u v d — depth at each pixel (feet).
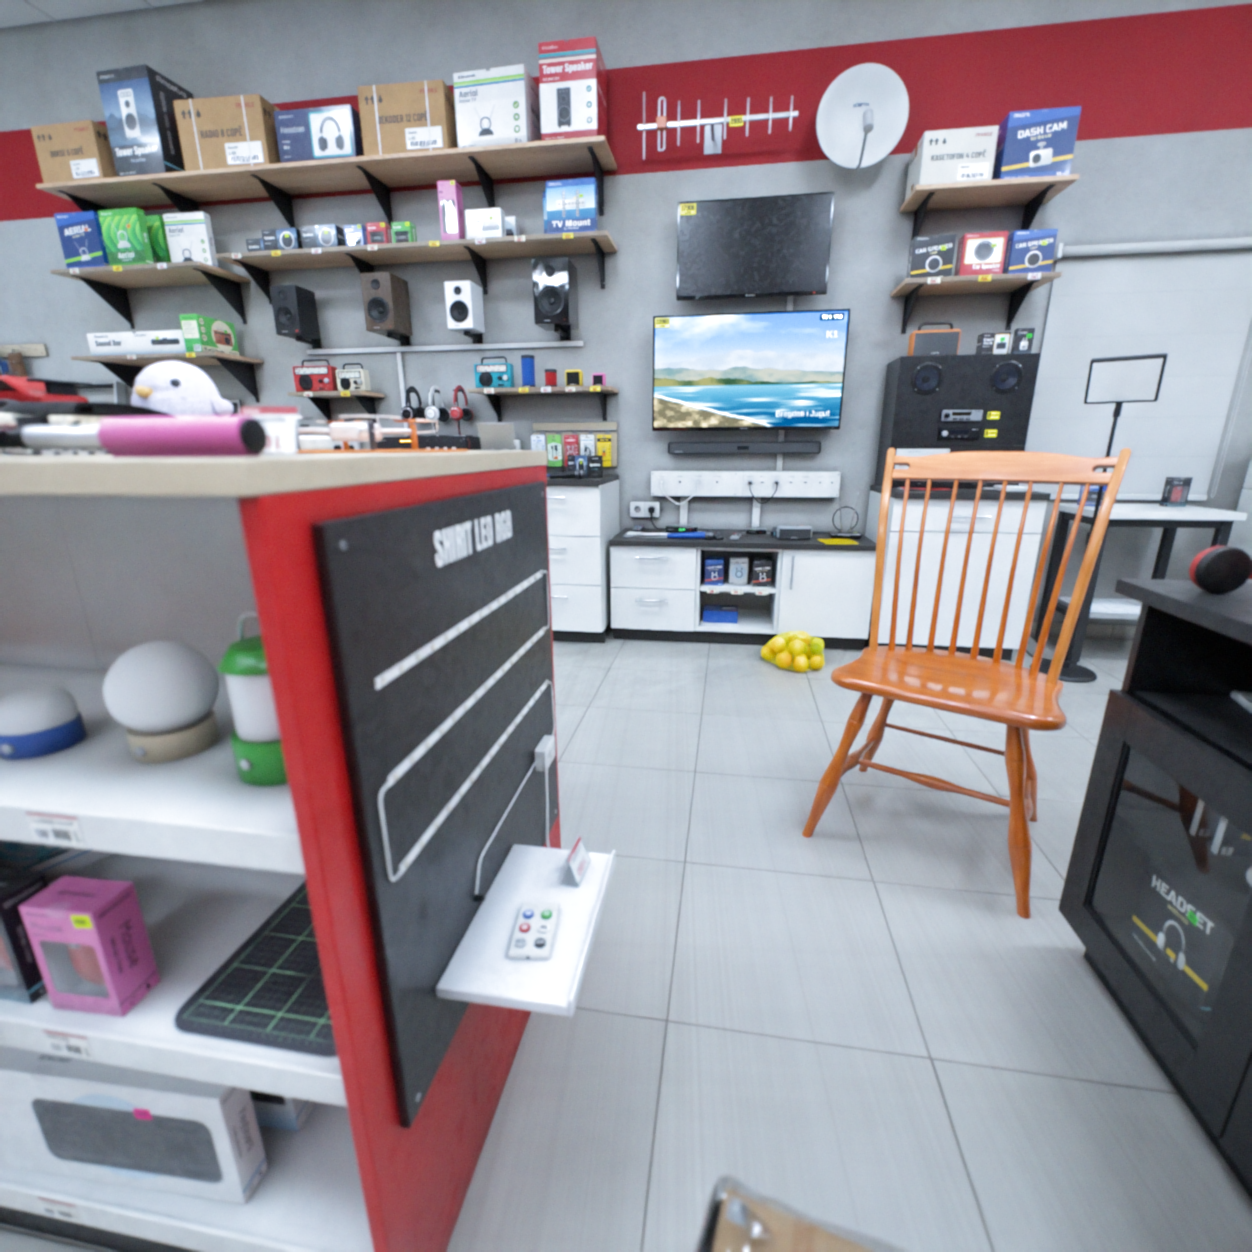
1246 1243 2.653
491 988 2.323
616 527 11.387
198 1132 2.323
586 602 10.355
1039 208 8.948
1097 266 9.366
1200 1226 2.712
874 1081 3.335
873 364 10.259
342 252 10.356
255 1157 2.460
